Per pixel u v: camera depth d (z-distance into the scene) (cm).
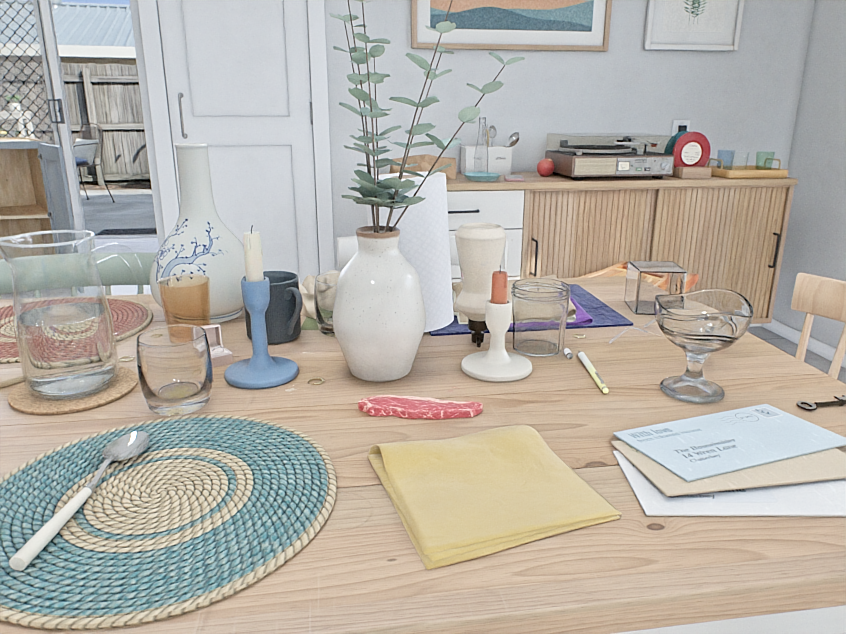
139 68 265.4
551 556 52.7
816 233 304.7
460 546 53.0
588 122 299.8
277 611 46.9
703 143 276.0
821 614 58.0
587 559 52.3
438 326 103.3
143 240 553.7
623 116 301.5
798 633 58.2
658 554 52.9
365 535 55.2
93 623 45.0
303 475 63.3
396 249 83.0
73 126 896.3
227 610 47.0
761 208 278.2
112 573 49.8
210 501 58.8
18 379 84.5
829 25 291.5
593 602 47.9
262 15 266.8
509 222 262.3
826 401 78.7
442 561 51.7
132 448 67.3
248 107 276.3
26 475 62.8
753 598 50.1
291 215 292.2
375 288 80.3
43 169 389.1
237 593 48.6
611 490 61.7
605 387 82.1
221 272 104.1
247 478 62.4
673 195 270.4
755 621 57.0
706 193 272.4
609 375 87.8
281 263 297.8
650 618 49.1
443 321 103.9
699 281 283.9
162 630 45.2
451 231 259.7
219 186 283.9
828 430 73.2
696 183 268.6
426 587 49.2
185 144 102.0
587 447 69.4
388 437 71.3
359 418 75.6
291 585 49.4
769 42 301.6
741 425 72.9
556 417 76.0
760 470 63.5
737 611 50.2
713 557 52.6
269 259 296.4
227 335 102.5
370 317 80.7
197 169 103.5
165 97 268.9
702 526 56.5
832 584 50.9
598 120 300.3
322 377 86.9
